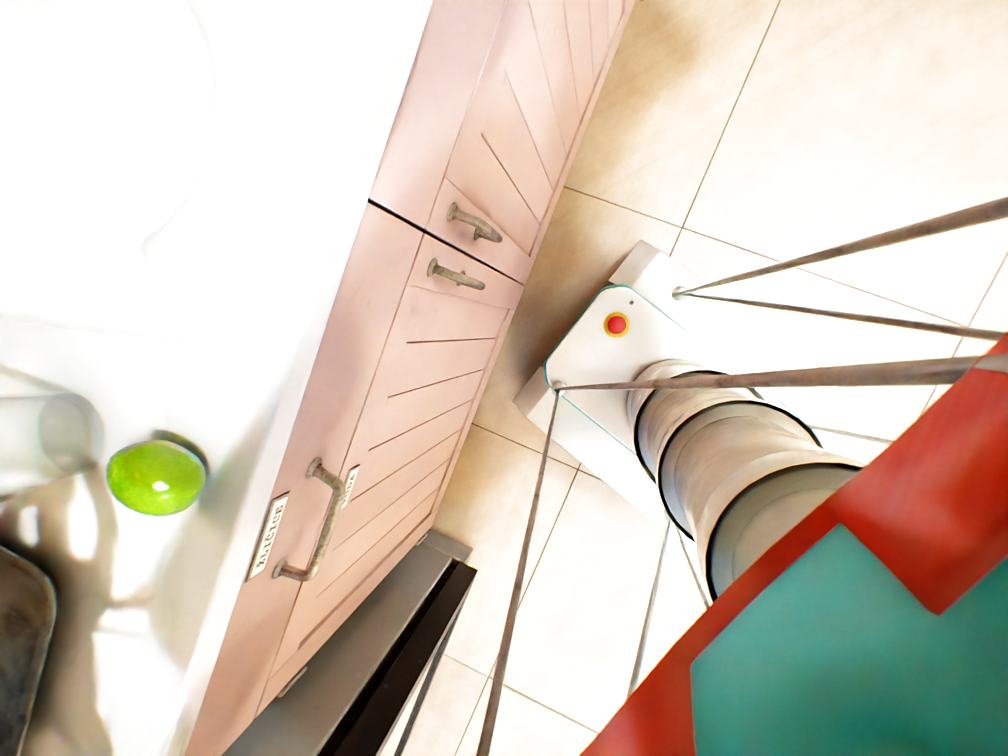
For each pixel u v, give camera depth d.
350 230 0.342
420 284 0.547
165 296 0.351
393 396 0.625
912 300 1.049
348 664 0.777
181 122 0.309
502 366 1.231
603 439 1.065
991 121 0.996
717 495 0.312
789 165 1.072
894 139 1.030
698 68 1.089
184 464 0.329
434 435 0.896
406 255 0.486
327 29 0.312
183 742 0.408
